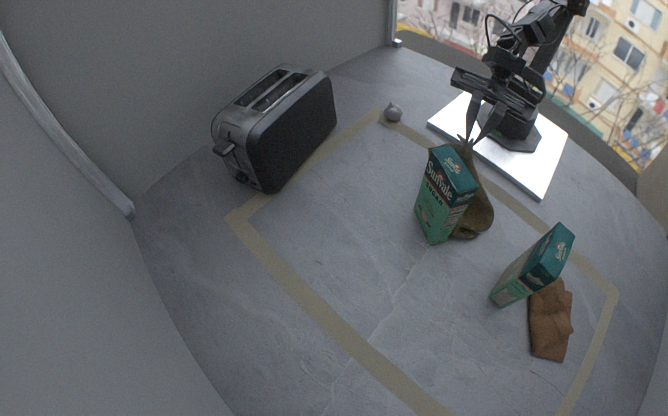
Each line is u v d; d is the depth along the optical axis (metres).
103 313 0.253
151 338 0.328
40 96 0.272
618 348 0.320
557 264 0.282
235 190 0.602
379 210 0.549
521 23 0.324
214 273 0.497
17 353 0.082
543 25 0.299
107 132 0.453
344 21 0.745
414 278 0.470
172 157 0.639
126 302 0.331
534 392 0.327
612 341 0.333
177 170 0.656
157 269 0.506
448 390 0.360
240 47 0.581
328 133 0.654
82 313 0.210
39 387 0.084
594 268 0.428
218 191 0.605
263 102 0.502
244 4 0.502
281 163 0.537
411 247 0.502
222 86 0.622
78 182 0.388
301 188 0.591
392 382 0.378
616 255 0.432
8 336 0.081
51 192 0.267
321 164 0.623
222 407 0.345
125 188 0.571
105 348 0.211
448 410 0.341
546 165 0.567
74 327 0.181
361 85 0.789
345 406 0.362
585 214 0.501
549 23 0.298
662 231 0.432
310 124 0.567
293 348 0.418
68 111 0.346
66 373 0.127
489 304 0.429
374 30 0.860
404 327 0.425
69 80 0.312
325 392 0.376
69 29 0.248
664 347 0.253
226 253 0.519
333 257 0.502
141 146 0.547
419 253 0.494
